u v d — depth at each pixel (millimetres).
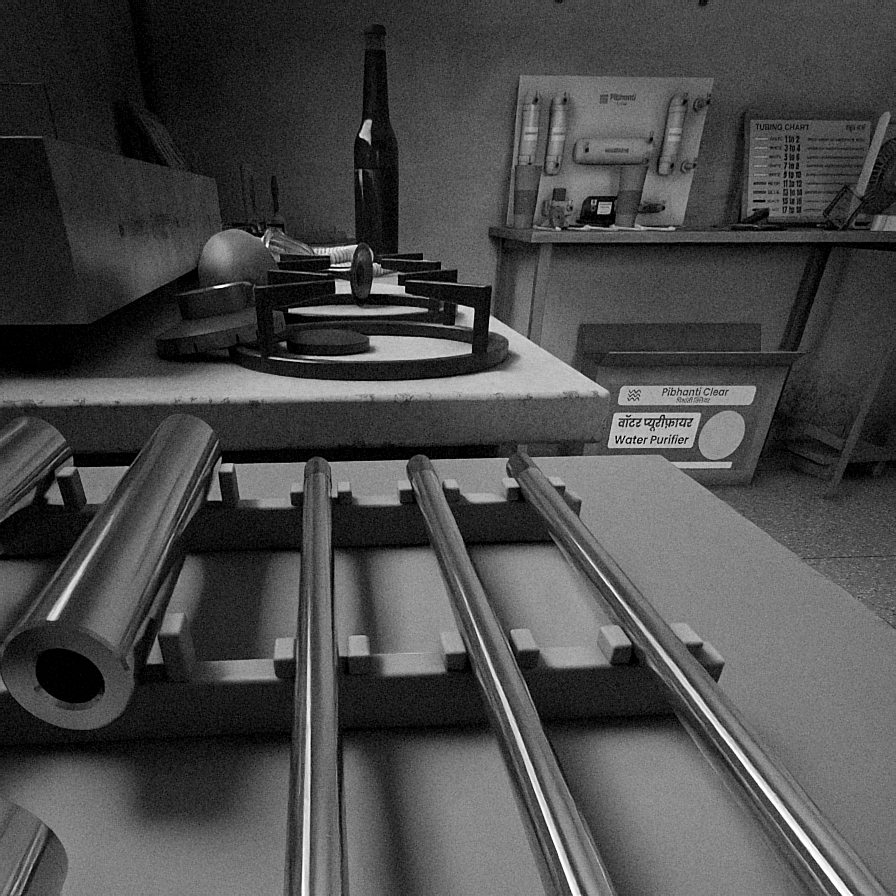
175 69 2116
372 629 158
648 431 2523
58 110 1406
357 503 188
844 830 115
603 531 219
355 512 189
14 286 329
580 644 153
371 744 124
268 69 2132
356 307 606
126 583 110
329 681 106
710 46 2178
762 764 89
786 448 3003
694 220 2462
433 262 499
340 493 185
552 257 2499
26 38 1265
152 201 484
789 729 137
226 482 181
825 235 1981
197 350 391
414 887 98
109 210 384
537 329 2106
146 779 117
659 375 2405
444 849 104
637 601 125
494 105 2225
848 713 141
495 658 110
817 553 2134
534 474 185
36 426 181
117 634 100
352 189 2332
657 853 104
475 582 132
